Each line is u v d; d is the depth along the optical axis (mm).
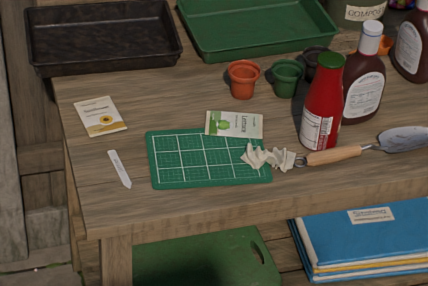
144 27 2126
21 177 2513
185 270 2306
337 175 1762
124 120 1860
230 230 2423
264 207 1705
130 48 2056
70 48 2043
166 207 1669
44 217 2614
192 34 2033
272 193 1713
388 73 2037
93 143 1802
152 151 1785
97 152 1778
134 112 1882
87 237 1626
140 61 1974
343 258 2290
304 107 1777
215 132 1831
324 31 2127
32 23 2093
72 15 2106
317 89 1730
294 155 1786
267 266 2330
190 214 1661
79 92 1924
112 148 1790
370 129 1878
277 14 2200
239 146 1810
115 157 1767
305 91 1969
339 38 2137
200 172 1744
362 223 2390
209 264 2325
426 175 1776
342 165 1786
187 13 2166
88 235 1623
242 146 1811
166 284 2267
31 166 2446
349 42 2126
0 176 2423
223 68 2020
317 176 1757
